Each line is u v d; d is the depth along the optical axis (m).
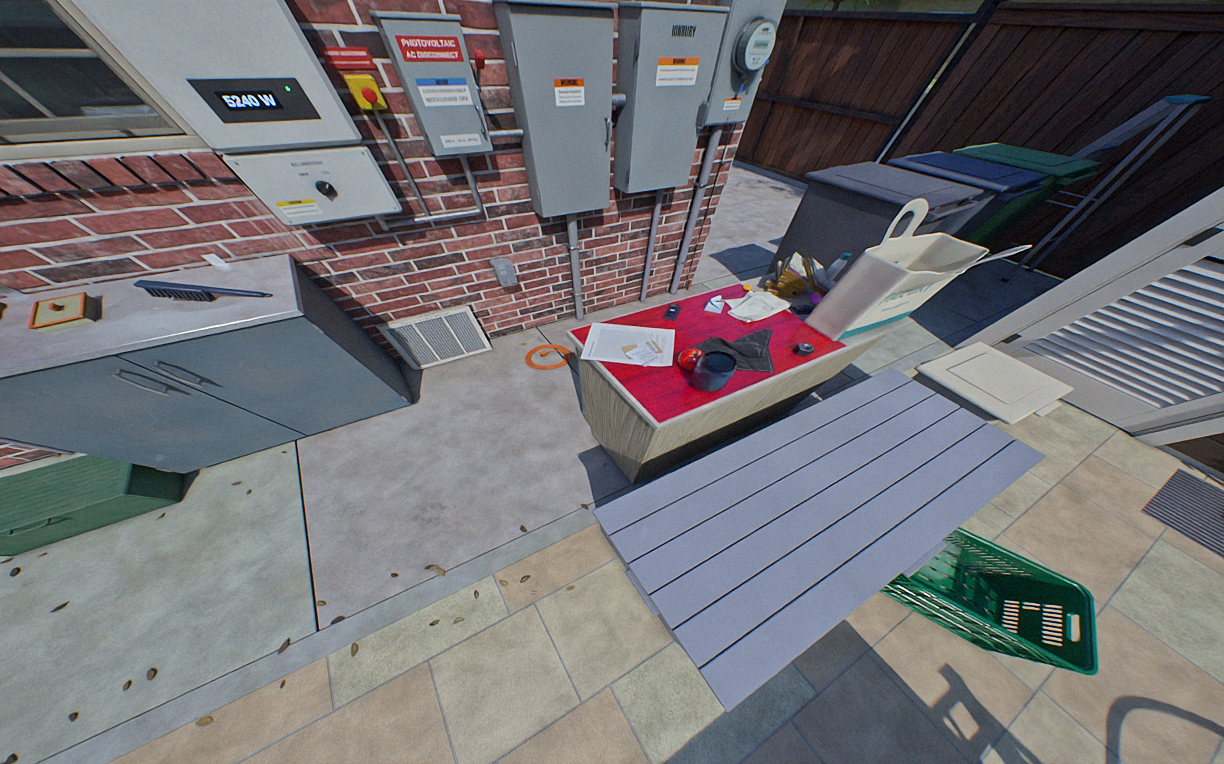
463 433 1.771
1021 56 2.711
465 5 1.015
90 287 1.152
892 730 1.075
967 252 0.958
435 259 1.641
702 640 0.778
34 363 0.916
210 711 1.053
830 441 1.161
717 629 0.793
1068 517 1.571
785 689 1.132
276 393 1.359
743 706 1.101
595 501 1.552
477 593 1.287
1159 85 2.332
